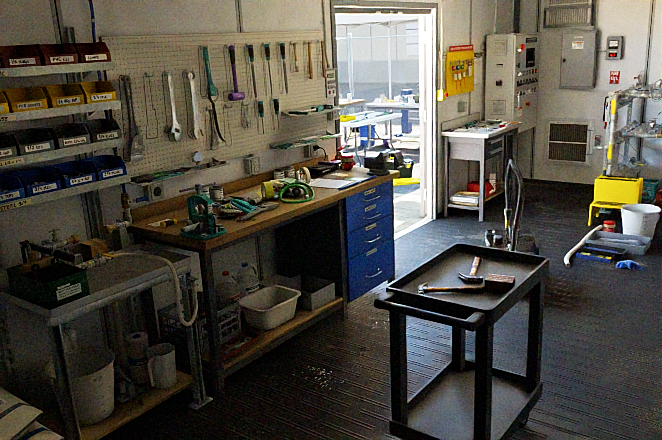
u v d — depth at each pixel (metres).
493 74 6.832
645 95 5.985
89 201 3.246
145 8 3.371
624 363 3.522
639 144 6.972
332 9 4.638
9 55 2.795
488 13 6.843
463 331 3.119
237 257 4.184
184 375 3.360
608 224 5.652
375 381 3.460
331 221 4.138
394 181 8.186
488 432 2.482
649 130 6.343
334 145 4.893
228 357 3.428
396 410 2.698
